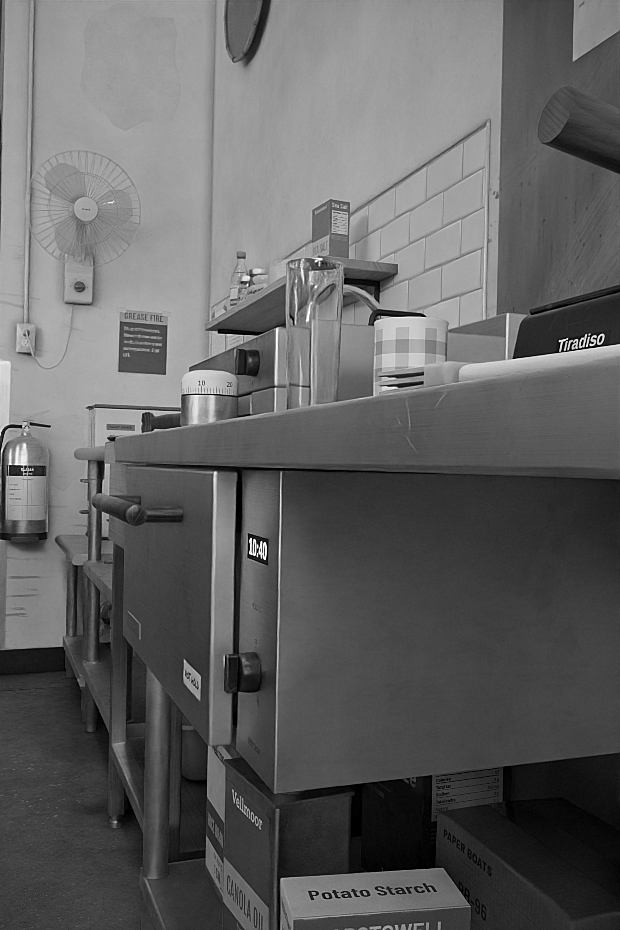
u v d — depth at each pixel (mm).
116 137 3563
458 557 740
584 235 1363
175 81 3645
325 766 699
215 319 2773
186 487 883
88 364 3534
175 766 1459
